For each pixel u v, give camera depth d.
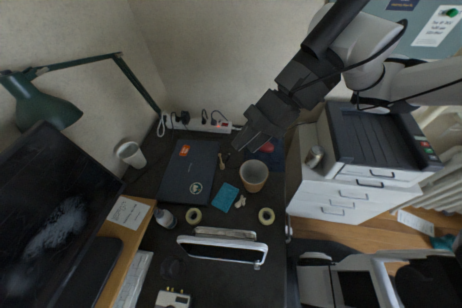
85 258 0.500
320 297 0.543
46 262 0.381
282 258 0.559
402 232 1.225
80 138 0.599
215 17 0.729
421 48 0.686
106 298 0.454
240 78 0.934
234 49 0.820
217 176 0.749
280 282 0.524
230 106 1.102
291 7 0.662
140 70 0.850
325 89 0.282
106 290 0.464
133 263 0.559
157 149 0.857
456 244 0.287
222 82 0.973
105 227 0.561
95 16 0.608
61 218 0.399
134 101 0.831
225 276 0.540
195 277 0.543
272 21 0.707
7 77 0.359
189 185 0.708
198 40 0.814
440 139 1.034
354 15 0.234
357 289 0.495
